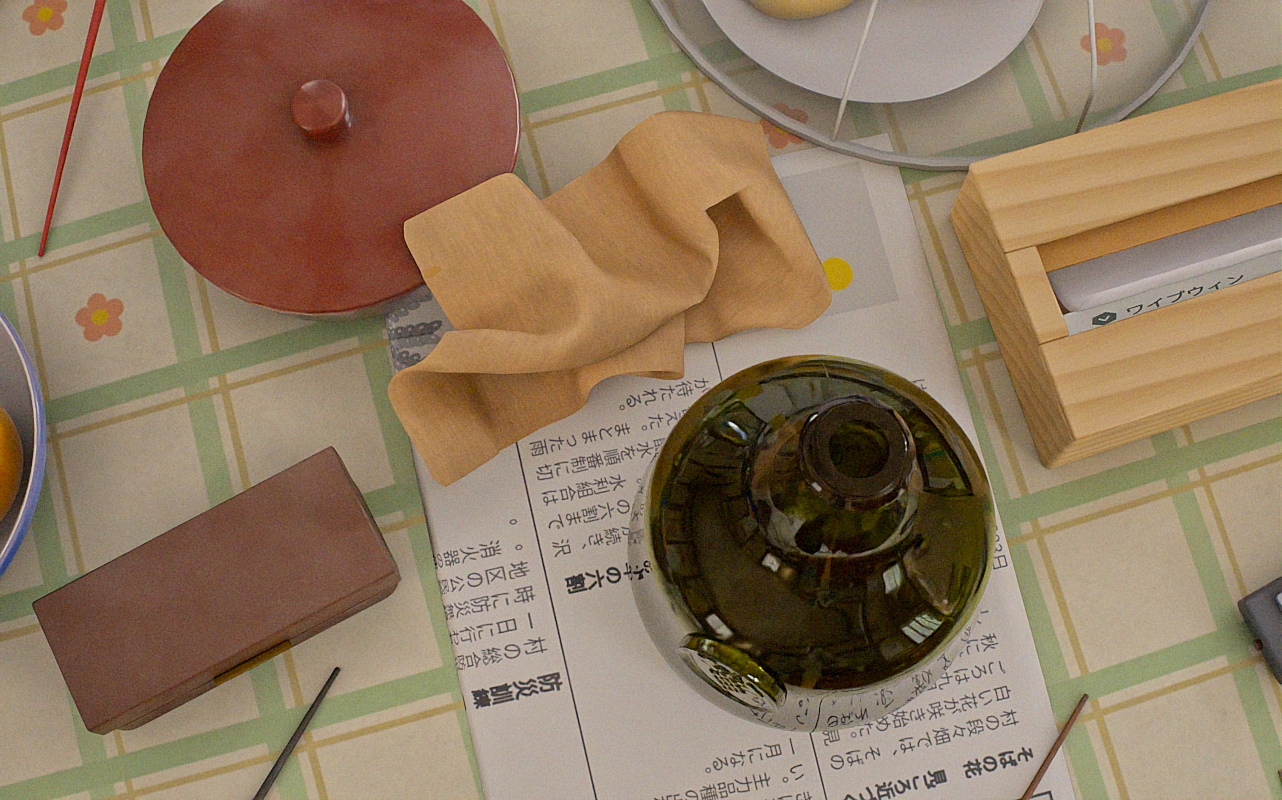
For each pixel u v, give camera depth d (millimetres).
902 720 828
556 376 871
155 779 821
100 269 890
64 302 886
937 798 818
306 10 848
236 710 830
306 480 807
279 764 819
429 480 860
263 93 832
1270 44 924
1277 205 859
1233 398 833
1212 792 818
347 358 877
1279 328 811
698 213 824
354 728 828
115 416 869
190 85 840
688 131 833
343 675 835
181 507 857
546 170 903
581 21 926
